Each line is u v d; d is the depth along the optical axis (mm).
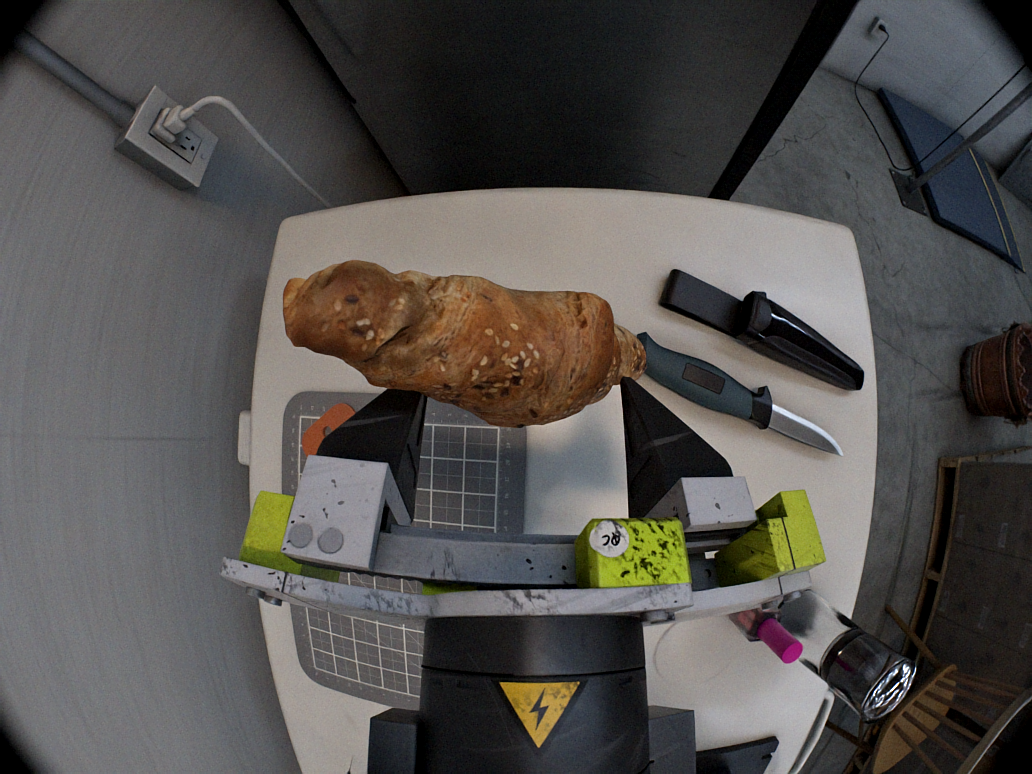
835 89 1103
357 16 339
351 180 666
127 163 205
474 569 81
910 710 463
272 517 89
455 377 105
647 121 565
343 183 639
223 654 339
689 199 288
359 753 275
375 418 118
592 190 300
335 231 323
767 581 80
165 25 163
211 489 377
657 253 287
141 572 249
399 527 96
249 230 420
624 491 274
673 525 77
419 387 108
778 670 239
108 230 207
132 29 127
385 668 278
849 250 265
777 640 183
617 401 281
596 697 55
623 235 291
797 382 264
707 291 268
